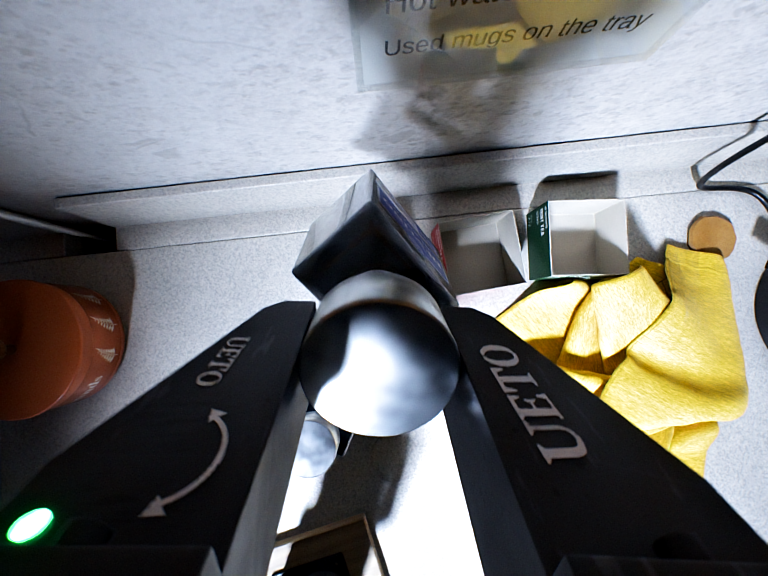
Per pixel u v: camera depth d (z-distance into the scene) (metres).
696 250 0.395
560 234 0.406
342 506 0.395
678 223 0.406
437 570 0.387
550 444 0.058
